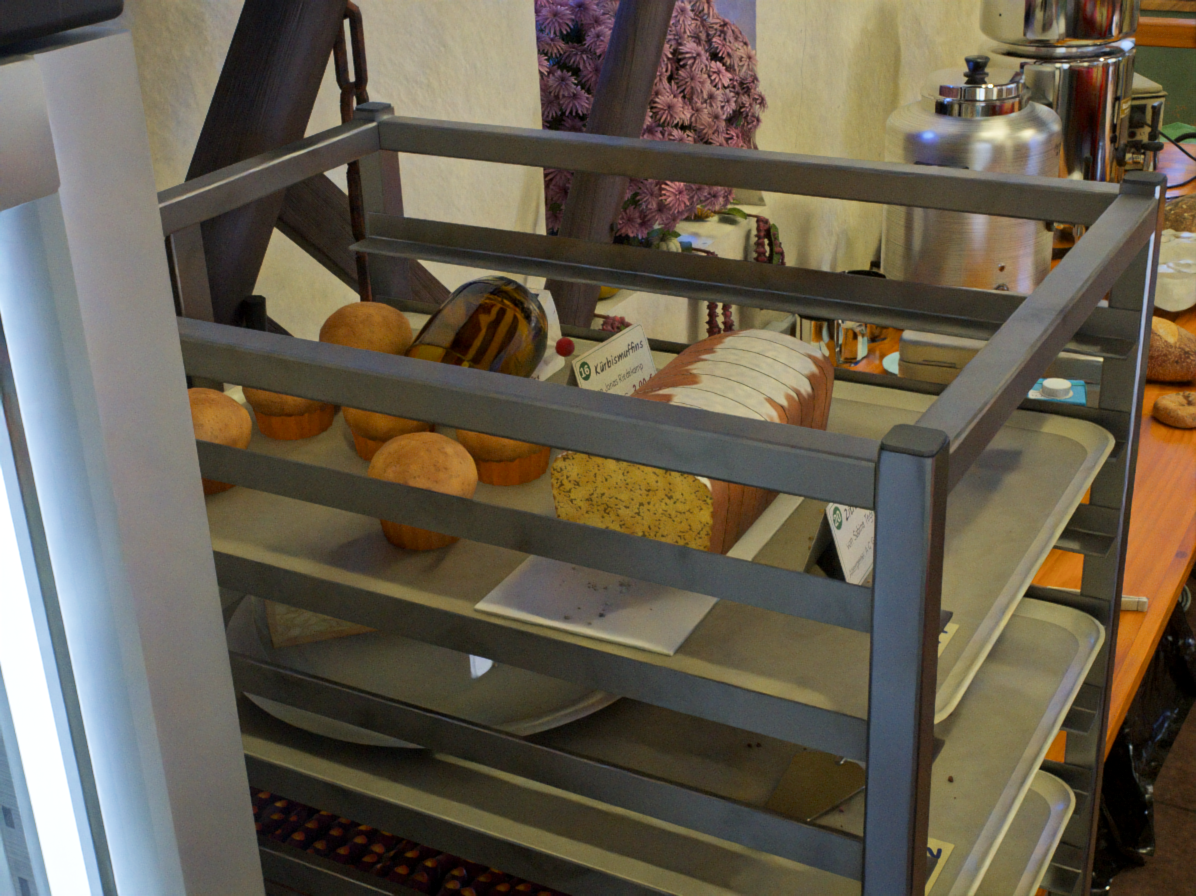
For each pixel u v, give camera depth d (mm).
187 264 1152
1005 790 969
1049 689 1067
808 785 978
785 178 1132
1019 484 1022
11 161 544
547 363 1203
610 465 923
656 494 916
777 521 985
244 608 1183
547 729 1029
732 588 775
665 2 2092
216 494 1056
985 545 952
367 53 1765
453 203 1959
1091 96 2933
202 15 1533
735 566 769
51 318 590
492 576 942
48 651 677
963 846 926
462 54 1919
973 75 2671
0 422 634
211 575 669
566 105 2220
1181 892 2602
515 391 768
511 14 2002
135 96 586
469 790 992
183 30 1515
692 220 2742
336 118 1737
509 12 1996
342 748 1038
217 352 848
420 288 1686
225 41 1566
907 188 1091
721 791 981
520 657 861
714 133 2380
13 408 631
